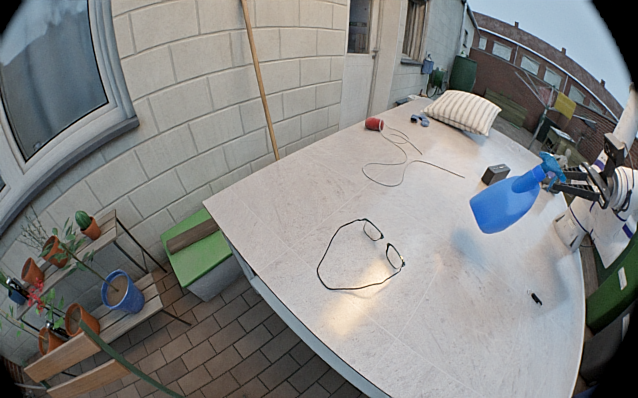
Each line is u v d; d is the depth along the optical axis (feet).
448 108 3.151
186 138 2.927
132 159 2.385
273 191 1.902
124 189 2.475
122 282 1.932
